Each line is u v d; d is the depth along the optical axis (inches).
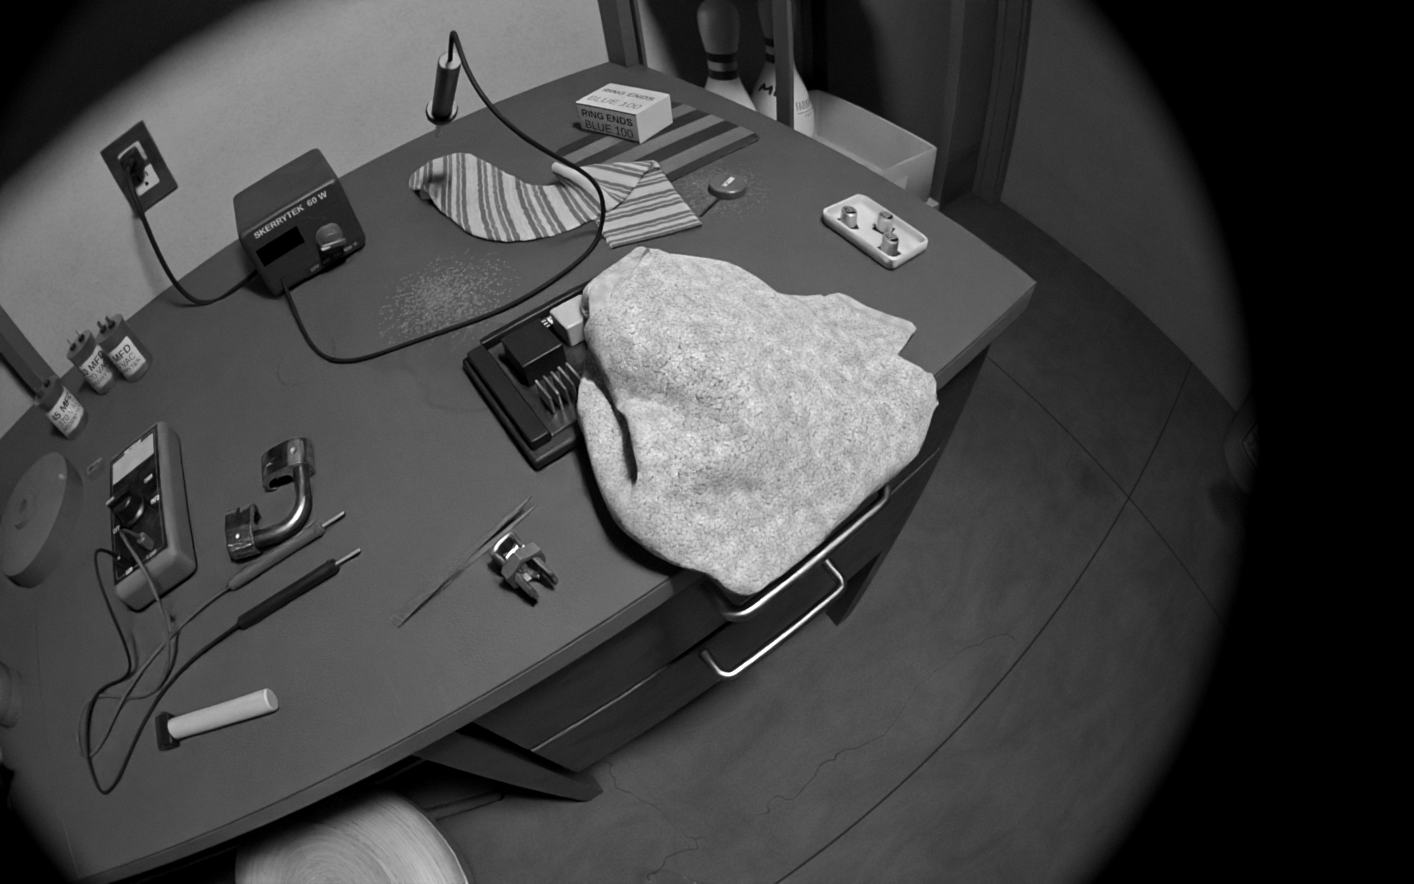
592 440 14.77
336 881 21.55
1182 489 42.46
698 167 23.51
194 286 26.53
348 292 22.74
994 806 33.35
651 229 21.37
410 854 22.44
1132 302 58.11
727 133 24.99
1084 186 56.89
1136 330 55.56
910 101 54.45
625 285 14.42
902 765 37.89
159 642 15.04
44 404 19.77
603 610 13.89
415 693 13.36
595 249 21.38
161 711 13.66
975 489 49.76
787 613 27.11
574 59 31.64
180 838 11.27
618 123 25.18
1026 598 42.63
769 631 27.62
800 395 13.71
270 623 14.97
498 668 13.46
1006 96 58.66
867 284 18.37
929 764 37.28
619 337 13.86
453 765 18.46
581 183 22.81
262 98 23.95
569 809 41.20
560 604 14.15
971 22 49.51
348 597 15.11
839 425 14.04
